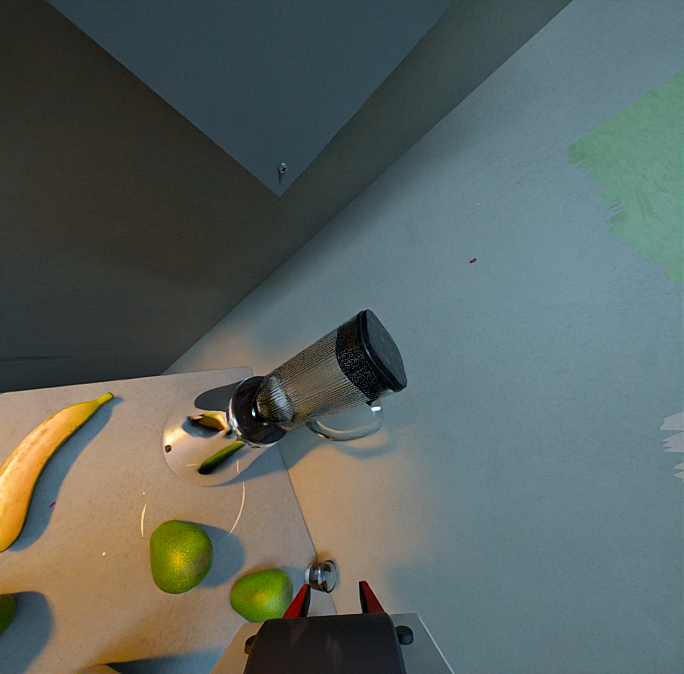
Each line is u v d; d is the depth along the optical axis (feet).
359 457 1.484
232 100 0.588
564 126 0.967
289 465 1.784
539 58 0.999
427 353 1.261
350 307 1.485
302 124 0.701
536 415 1.039
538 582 1.052
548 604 1.037
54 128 0.697
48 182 0.801
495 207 1.092
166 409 1.297
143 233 1.103
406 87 0.988
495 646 1.143
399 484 1.359
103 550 0.903
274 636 0.165
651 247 0.859
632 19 0.867
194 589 1.062
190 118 0.586
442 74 0.999
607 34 0.899
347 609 1.561
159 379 1.336
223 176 1.015
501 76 1.066
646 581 0.890
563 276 0.981
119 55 0.459
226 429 1.079
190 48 0.487
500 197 1.081
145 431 1.176
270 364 1.854
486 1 0.836
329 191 1.320
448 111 1.168
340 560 1.578
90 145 0.761
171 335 2.046
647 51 0.851
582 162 0.942
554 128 0.982
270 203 1.235
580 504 0.976
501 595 1.124
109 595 0.868
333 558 1.606
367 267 1.419
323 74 0.614
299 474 1.736
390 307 1.355
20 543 0.771
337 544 1.586
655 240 0.854
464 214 1.156
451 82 1.044
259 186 1.124
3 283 1.050
